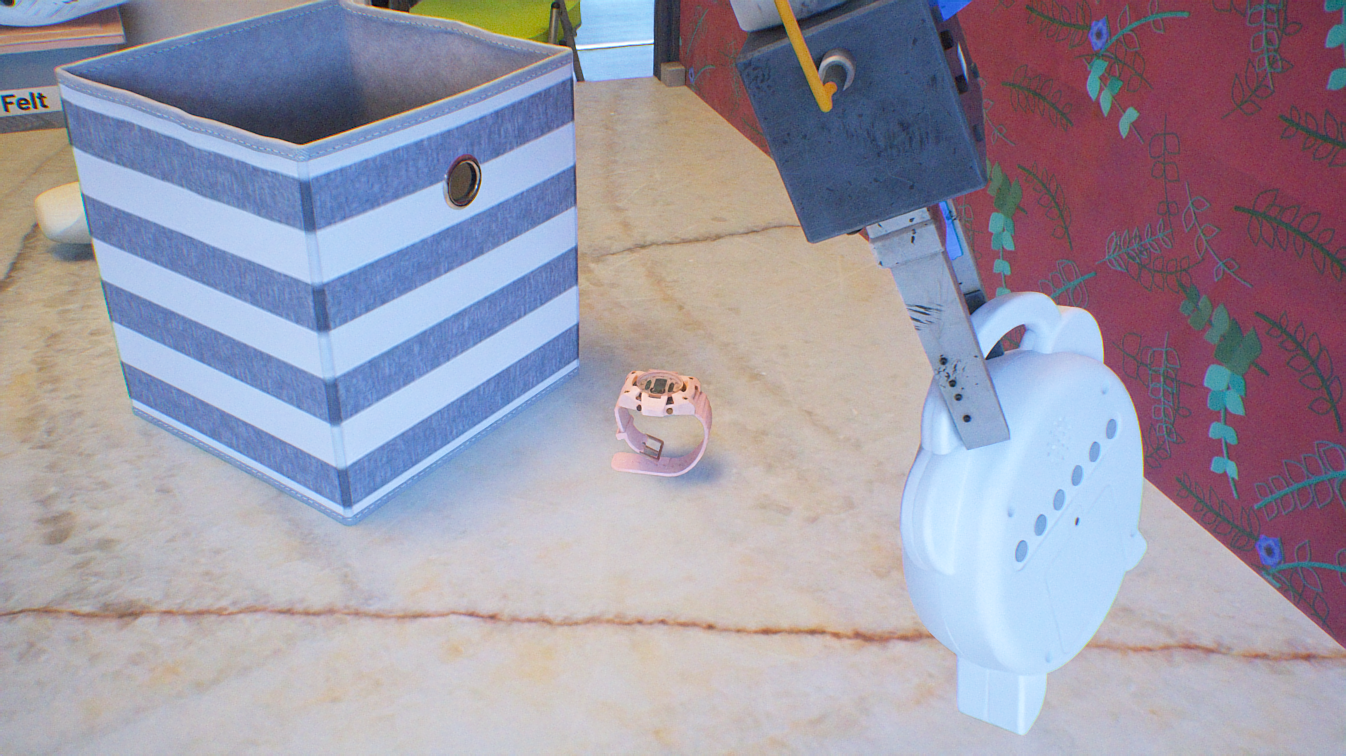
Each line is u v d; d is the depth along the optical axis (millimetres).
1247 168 792
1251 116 782
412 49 1003
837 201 406
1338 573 774
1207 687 747
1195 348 862
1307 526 792
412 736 700
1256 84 774
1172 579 833
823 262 1250
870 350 1096
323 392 810
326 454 840
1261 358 806
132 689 726
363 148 760
